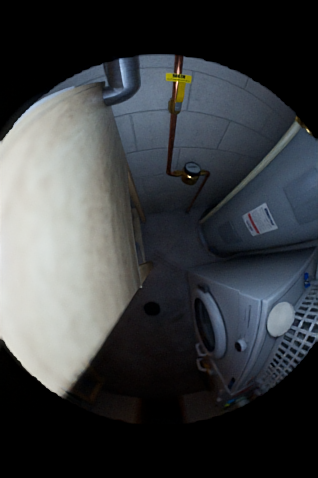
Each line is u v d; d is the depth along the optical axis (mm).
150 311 1066
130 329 1025
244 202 488
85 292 84
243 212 513
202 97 149
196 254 1161
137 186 702
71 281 69
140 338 1006
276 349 105
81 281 83
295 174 140
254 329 187
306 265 178
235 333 287
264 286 248
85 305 77
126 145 370
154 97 163
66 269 67
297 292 164
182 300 1087
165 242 1178
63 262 66
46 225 52
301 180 119
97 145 131
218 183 777
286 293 168
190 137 364
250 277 378
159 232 1193
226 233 727
